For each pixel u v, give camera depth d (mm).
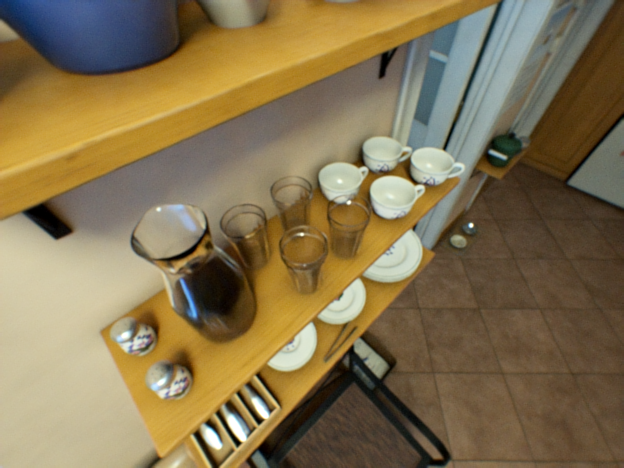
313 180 624
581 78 2277
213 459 574
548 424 1555
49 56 168
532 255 2255
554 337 1850
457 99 1429
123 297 440
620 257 2234
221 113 172
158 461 801
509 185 2774
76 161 134
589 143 2466
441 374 1718
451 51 1341
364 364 1113
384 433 1172
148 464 840
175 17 188
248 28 234
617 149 2321
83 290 387
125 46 168
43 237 317
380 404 1233
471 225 2422
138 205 375
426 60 649
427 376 1712
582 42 2063
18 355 373
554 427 1546
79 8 145
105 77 177
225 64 188
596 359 1762
